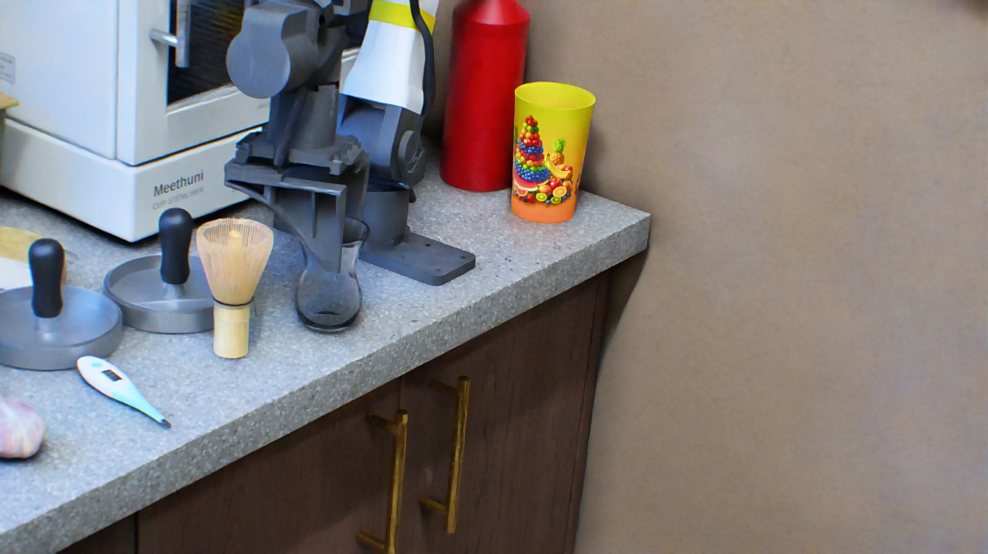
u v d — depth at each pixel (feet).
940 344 5.847
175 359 5.054
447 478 6.044
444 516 6.108
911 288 5.852
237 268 5.061
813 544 6.358
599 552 6.946
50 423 4.672
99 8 5.395
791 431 6.279
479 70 6.193
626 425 6.695
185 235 5.240
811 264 6.046
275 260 5.707
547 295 5.927
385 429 5.491
